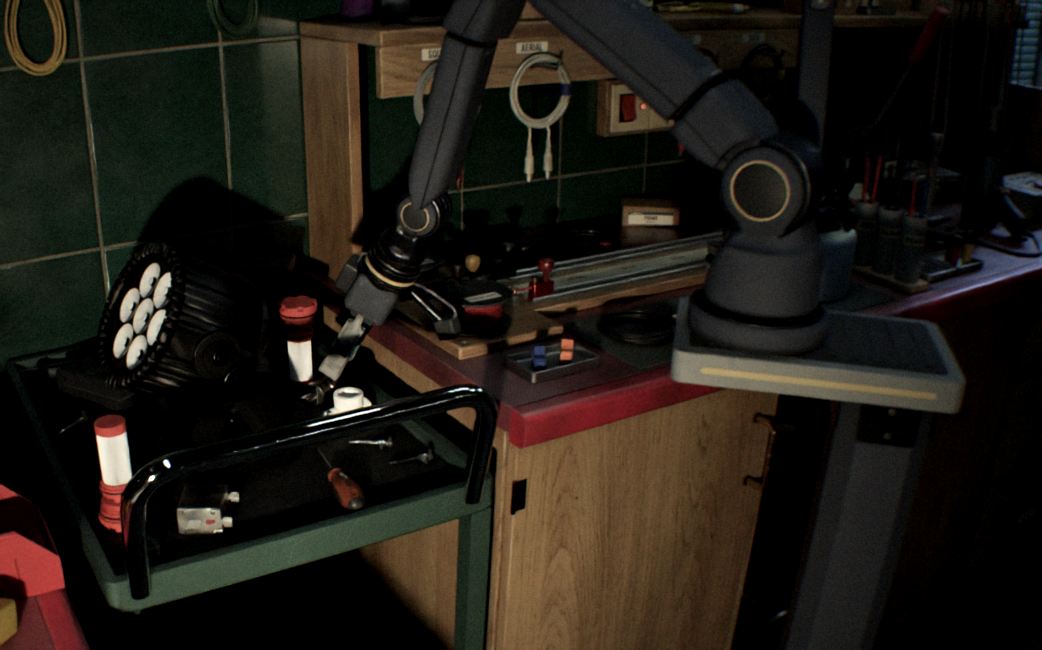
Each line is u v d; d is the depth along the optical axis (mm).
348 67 1320
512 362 1169
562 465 1159
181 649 1715
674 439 1226
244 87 1434
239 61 1417
